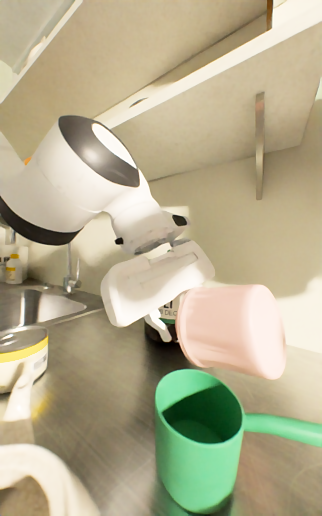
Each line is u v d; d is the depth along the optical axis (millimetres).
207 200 483
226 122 319
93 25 444
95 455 157
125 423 188
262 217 411
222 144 381
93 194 196
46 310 722
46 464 87
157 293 231
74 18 432
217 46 468
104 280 215
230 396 168
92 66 542
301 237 372
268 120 309
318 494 138
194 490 122
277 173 395
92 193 194
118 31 453
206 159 443
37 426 180
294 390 248
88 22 438
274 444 174
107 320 469
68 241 261
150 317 223
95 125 186
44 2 953
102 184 189
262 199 411
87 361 291
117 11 416
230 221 450
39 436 171
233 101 275
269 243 404
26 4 964
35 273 1055
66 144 164
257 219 417
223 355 168
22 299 777
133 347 341
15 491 112
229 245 451
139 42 475
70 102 678
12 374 221
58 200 193
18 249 954
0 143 220
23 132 868
